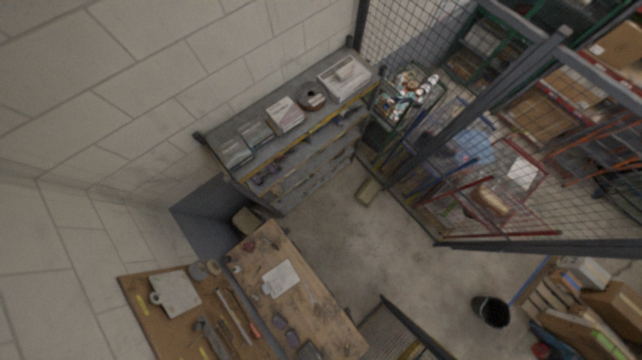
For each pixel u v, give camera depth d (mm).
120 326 783
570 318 2199
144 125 1024
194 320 1082
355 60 1418
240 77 1179
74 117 814
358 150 3159
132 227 1186
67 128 825
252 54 1119
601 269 2380
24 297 612
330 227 2821
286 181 2067
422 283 2630
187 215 1868
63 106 767
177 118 1114
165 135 1144
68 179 977
